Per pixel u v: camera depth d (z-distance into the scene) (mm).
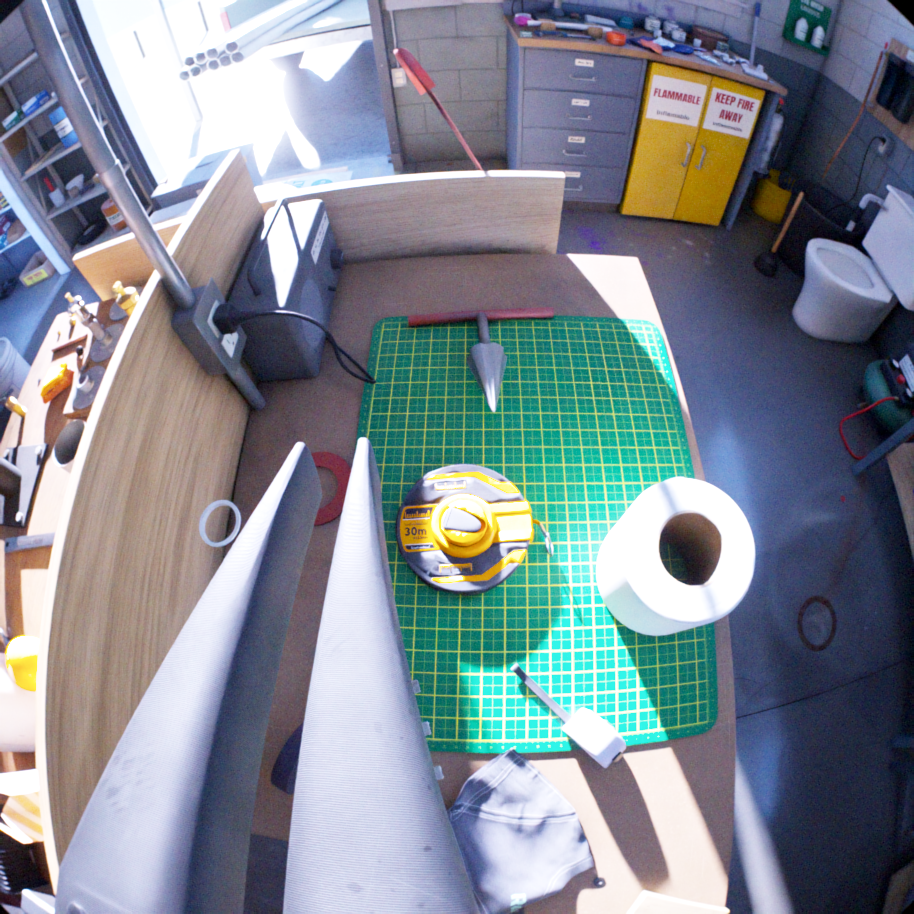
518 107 1579
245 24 2274
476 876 355
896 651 1097
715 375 1641
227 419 584
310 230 603
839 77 1249
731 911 792
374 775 55
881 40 793
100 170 265
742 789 1004
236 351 535
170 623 424
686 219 2041
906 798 783
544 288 721
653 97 1443
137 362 387
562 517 552
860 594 1219
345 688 67
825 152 1658
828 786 938
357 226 724
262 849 387
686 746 424
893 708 1003
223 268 547
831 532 1333
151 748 55
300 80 3529
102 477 338
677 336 1730
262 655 84
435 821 52
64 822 193
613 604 477
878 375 1400
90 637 298
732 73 1208
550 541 516
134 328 378
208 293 457
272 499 105
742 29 1326
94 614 308
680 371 1654
